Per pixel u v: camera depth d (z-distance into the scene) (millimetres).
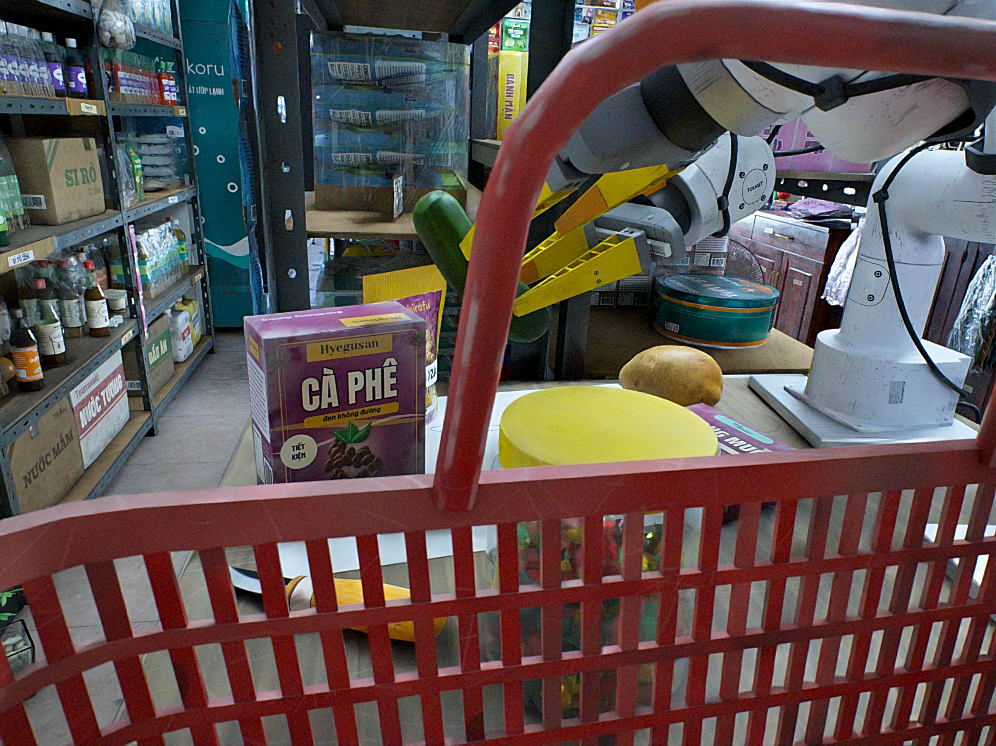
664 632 199
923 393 704
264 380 479
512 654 189
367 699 181
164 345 3018
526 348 864
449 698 367
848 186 964
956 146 2870
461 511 170
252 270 740
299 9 6282
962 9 282
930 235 685
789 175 848
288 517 165
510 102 1723
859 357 703
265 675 376
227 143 3703
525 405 375
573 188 375
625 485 185
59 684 154
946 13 281
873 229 693
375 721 351
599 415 368
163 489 2385
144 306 2789
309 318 514
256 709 174
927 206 635
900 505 590
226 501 160
